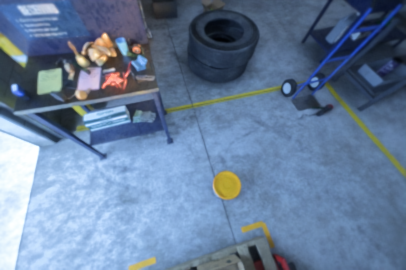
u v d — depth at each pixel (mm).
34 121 1605
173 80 2481
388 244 1605
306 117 2246
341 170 1918
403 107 2361
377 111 2320
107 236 1552
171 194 1739
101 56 1190
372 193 1813
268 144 2042
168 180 1804
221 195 1470
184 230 1591
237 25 2532
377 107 2352
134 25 1206
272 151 2001
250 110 2271
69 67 1128
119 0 1065
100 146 1960
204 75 2399
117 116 1631
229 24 2573
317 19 2641
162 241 1545
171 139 2027
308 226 1643
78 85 1120
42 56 1230
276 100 2366
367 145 2076
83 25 1132
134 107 1845
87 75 1164
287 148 2025
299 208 1715
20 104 1035
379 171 1928
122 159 1896
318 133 2136
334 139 2102
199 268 1288
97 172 1819
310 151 2016
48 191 1718
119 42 1229
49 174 1796
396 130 2187
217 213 1669
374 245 1597
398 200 1790
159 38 2926
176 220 1628
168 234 1572
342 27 2458
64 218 1611
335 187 1827
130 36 1263
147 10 3304
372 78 2216
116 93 1102
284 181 1838
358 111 2313
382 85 2239
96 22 1134
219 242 1555
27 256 1478
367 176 1896
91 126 1628
